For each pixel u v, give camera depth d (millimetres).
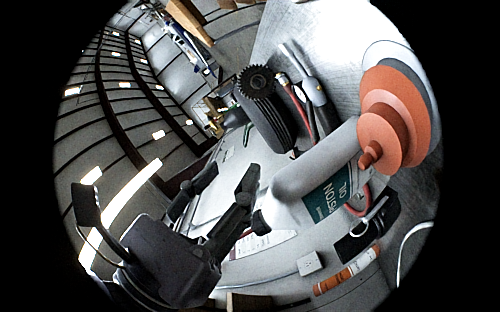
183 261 56
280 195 139
